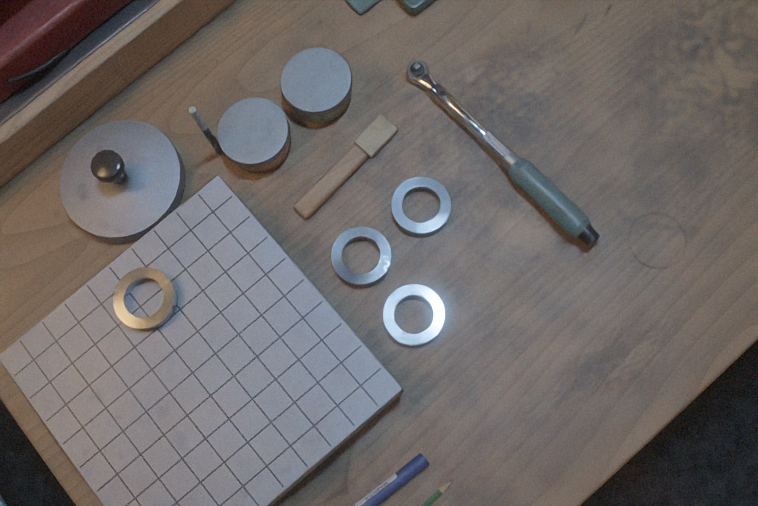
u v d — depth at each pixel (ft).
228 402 2.694
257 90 3.142
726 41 3.056
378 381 2.676
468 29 3.142
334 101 2.971
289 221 3.004
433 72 3.108
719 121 2.980
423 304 2.894
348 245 2.966
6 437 5.736
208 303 2.781
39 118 2.960
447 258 2.928
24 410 2.902
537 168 2.986
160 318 2.731
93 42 3.247
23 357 2.781
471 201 2.973
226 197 2.869
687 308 2.823
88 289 2.823
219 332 2.753
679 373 2.772
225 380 2.712
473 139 3.031
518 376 2.809
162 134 3.047
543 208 2.887
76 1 3.076
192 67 3.187
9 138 2.928
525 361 2.820
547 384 2.795
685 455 5.381
